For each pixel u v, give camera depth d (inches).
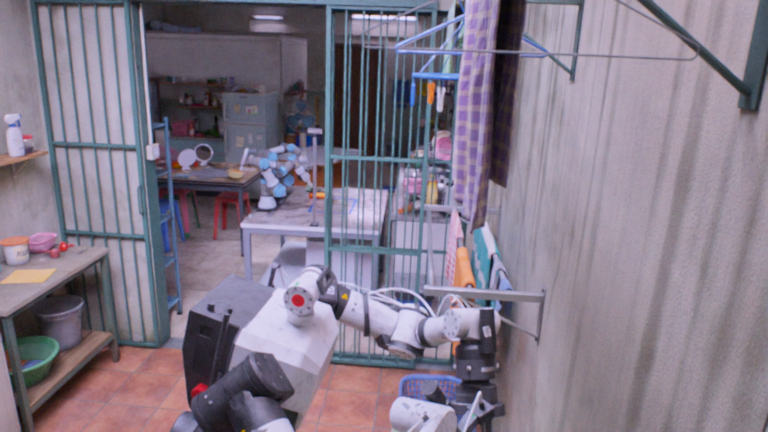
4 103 108.02
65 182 123.60
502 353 91.01
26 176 115.85
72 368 109.26
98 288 129.43
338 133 384.60
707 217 29.50
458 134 41.84
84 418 106.86
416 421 38.20
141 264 128.29
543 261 66.59
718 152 28.74
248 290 47.37
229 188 189.34
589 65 52.45
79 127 119.43
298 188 179.20
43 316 110.58
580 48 55.79
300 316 43.75
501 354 91.91
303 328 44.27
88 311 131.57
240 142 257.28
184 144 265.70
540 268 67.93
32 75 115.59
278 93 274.43
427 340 51.23
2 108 107.57
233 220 237.74
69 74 116.05
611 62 46.27
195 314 42.16
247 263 144.29
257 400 35.48
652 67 37.80
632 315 38.84
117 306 132.25
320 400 116.59
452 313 45.27
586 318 49.01
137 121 116.19
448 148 167.50
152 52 273.09
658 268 35.16
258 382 35.65
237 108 252.58
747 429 24.64
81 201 124.69
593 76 51.04
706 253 29.38
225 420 35.92
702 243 29.87
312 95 374.87
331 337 46.46
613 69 45.70
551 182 64.96
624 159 42.19
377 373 127.56
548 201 65.89
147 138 121.05
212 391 36.57
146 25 304.24
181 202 210.32
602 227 46.31
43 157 120.97
